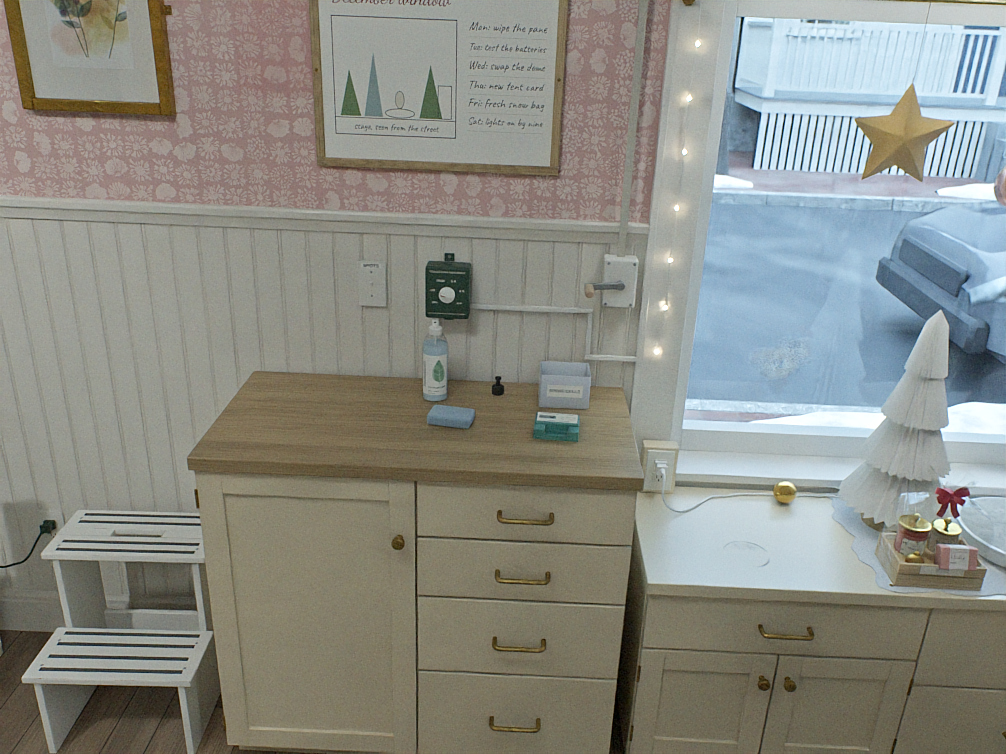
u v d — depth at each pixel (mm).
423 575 1887
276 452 1803
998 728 2052
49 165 2032
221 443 1831
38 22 1896
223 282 2131
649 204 2030
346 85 1933
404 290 2126
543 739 2065
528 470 1772
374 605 1931
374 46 1900
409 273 2109
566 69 1917
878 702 2040
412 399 2071
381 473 1773
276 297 2143
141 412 2281
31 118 1991
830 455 2389
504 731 2007
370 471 1772
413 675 1997
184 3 1885
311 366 2214
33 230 2092
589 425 1976
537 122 1954
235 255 2103
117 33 1901
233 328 2179
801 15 1953
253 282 2129
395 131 1970
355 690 2030
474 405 2053
